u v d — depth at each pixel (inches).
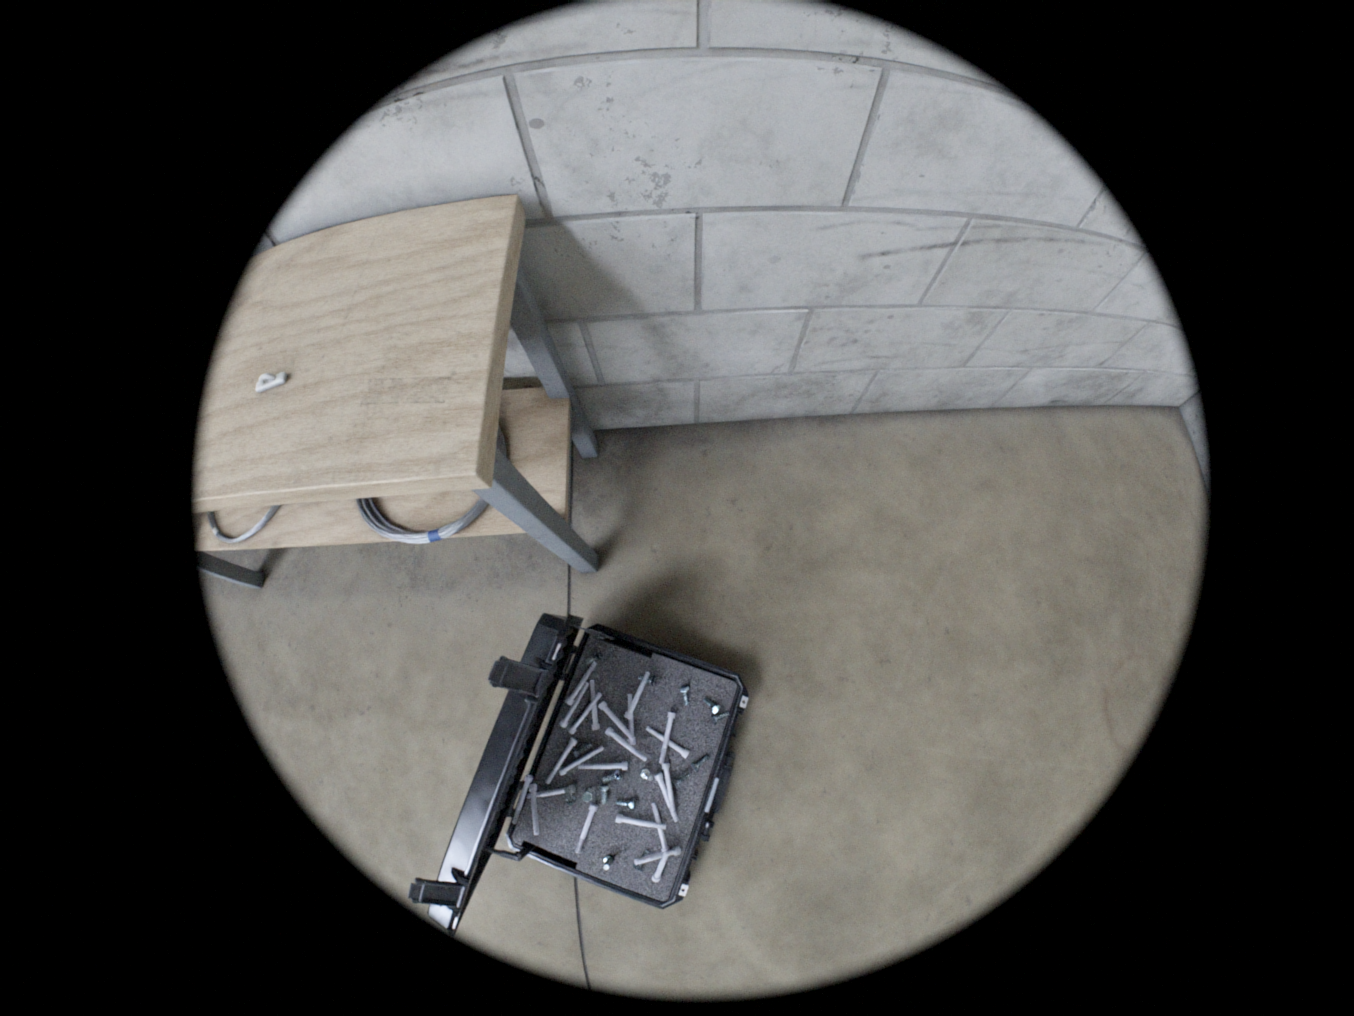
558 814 32.80
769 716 38.94
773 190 23.95
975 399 48.41
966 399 48.30
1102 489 47.41
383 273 19.83
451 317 18.79
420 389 17.45
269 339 18.51
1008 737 38.18
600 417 46.08
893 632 41.67
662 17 15.20
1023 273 30.40
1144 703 38.70
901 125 20.33
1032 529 45.53
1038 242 27.53
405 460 16.32
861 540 44.83
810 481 47.01
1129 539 45.27
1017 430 49.84
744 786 36.85
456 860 19.77
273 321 18.92
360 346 18.24
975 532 45.32
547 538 30.44
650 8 14.73
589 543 44.21
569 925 32.29
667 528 44.90
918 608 42.49
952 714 39.01
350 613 41.09
